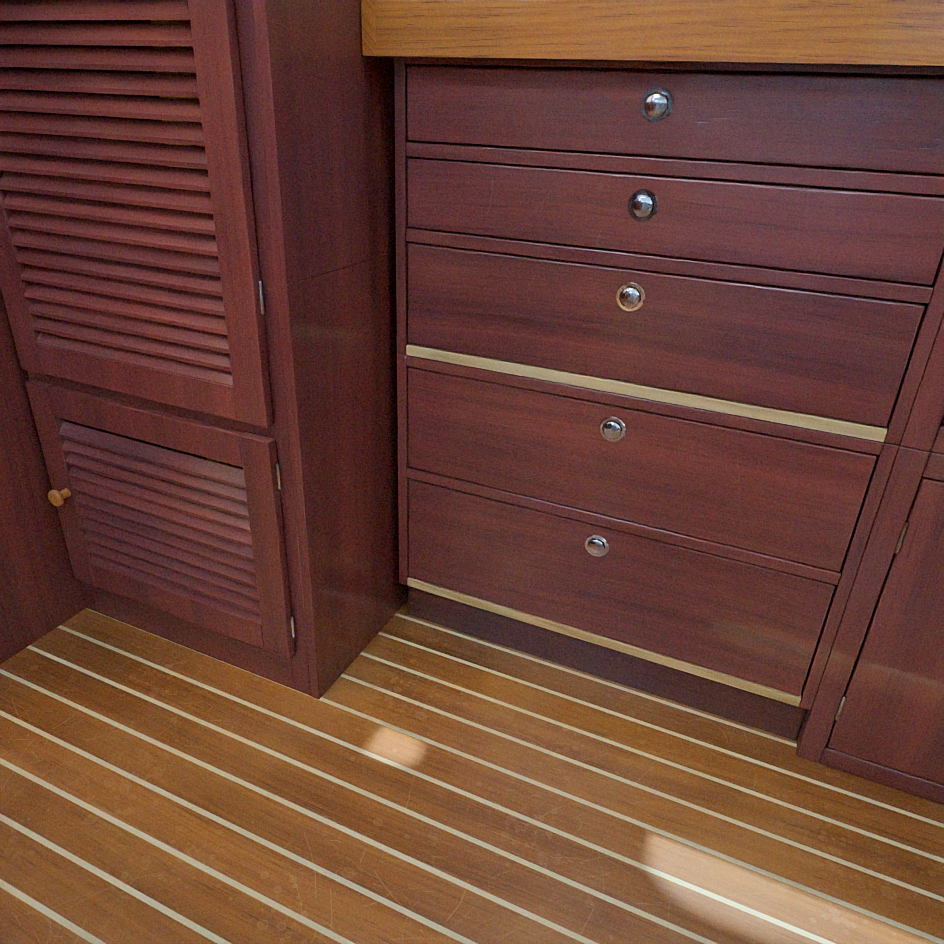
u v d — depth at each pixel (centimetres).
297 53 72.3
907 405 76.4
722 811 91.4
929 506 79.5
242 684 108.0
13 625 110.5
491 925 77.7
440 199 88.6
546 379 92.3
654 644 101.7
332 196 82.5
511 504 102.5
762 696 101.4
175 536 103.3
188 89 72.5
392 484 112.2
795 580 89.3
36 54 79.2
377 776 94.2
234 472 93.0
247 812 88.8
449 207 88.5
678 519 92.5
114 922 76.6
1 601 107.7
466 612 118.1
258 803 90.0
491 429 98.7
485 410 97.9
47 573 114.0
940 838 89.1
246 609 102.0
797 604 90.5
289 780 93.2
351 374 94.5
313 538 94.7
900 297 72.7
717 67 71.3
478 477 102.8
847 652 90.3
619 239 81.7
